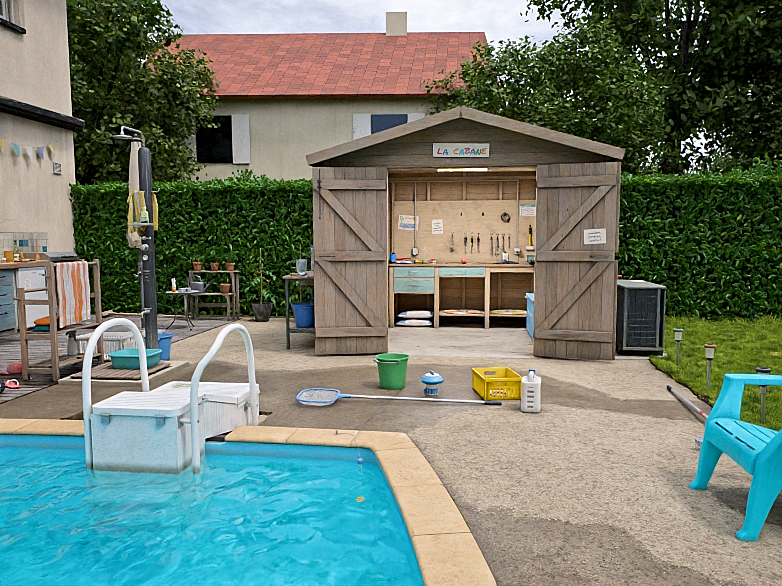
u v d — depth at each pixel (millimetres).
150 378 5390
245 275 10019
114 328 8552
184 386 4332
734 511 2834
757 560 2407
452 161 6368
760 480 2529
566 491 3061
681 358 6344
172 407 3520
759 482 2531
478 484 3151
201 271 9442
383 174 6414
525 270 8250
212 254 9513
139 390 5110
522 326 8615
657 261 9194
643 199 9119
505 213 8665
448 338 7619
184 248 10070
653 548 2501
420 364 6114
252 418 4172
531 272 8725
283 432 3878
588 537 2593
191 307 9517
